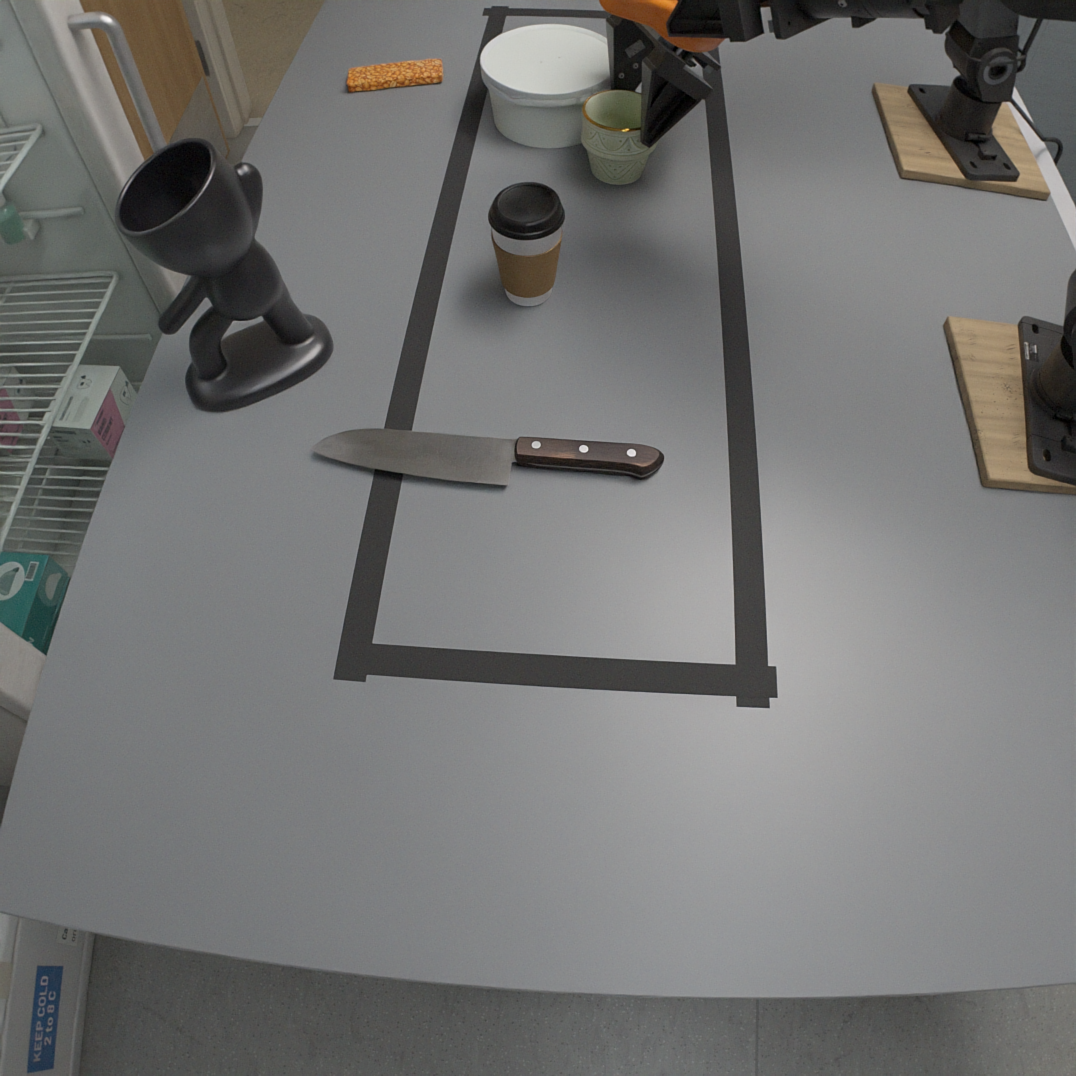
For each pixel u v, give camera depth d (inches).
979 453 26.98
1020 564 25.35
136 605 24.35
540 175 33.86
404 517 25.90
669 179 33.85
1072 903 20.34
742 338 29.55
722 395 28.30
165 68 61.81
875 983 19.57
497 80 32.27
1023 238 32.96
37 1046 36.62
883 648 23.98
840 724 22.89
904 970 19.70
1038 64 51.21
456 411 27.84
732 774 22.23
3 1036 34.06
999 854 21.07
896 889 20.71
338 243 31.82
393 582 24.84
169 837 21.10
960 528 25.95
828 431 27.66
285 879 20.72
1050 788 21.91
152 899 20.29
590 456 26.17
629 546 25.50
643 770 22.28
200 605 24.39
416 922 20.31
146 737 22.41
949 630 24.26
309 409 27.87
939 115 35.21
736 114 36.40
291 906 20.39
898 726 22.85
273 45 89.02
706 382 28.56
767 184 33.88
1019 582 25.04
